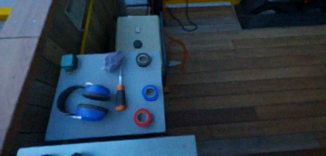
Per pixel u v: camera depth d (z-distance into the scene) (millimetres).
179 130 1317
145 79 558
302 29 1828
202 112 1386
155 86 547
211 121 1352
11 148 394
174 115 1372
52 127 483
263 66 1601
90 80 554
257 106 1416
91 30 993
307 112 1396
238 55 1658
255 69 1585
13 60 475
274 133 1315
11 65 468
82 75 562
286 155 1242
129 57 598
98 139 993
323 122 1359
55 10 609
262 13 2019
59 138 469
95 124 488
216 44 1718
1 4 2462
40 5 581
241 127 1333
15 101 419
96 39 1070
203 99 1439
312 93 1477
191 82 1513
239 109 1401
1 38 515
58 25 654
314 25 1858
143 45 1061
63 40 679
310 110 1405
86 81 552
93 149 388
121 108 481
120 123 490
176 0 1909
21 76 452
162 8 1617
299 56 1660
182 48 1689
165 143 395
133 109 510
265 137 1299
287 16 1921
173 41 1730
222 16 1906
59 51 644
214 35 1774
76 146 390
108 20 1385
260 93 1471
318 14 1953
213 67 1589
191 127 1329
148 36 1096
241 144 1274
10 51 490
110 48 1019
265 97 1454
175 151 388
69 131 478
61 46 661
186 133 1307
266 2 1763
